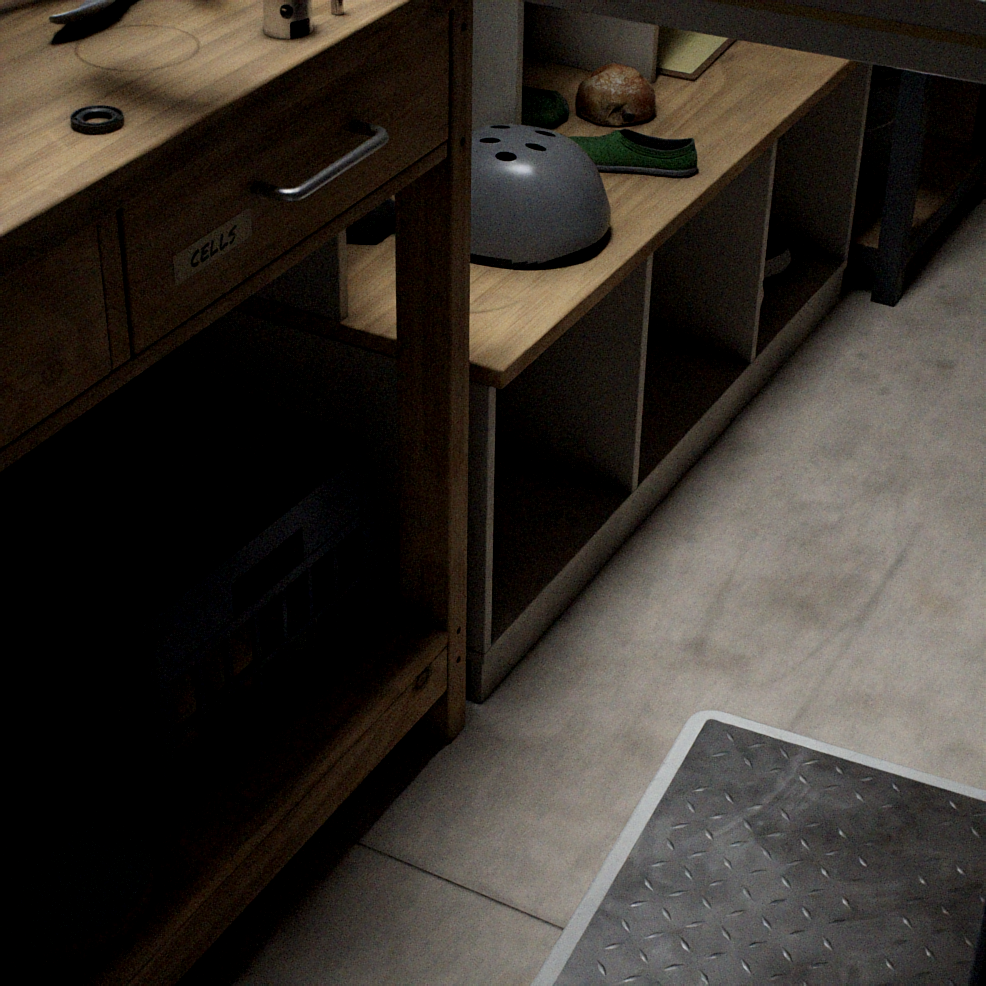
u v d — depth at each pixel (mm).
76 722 2016
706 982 1715
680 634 2413
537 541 2437
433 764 2212
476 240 2217
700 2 1074
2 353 1356
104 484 2081
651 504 2617
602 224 2243
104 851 1784
